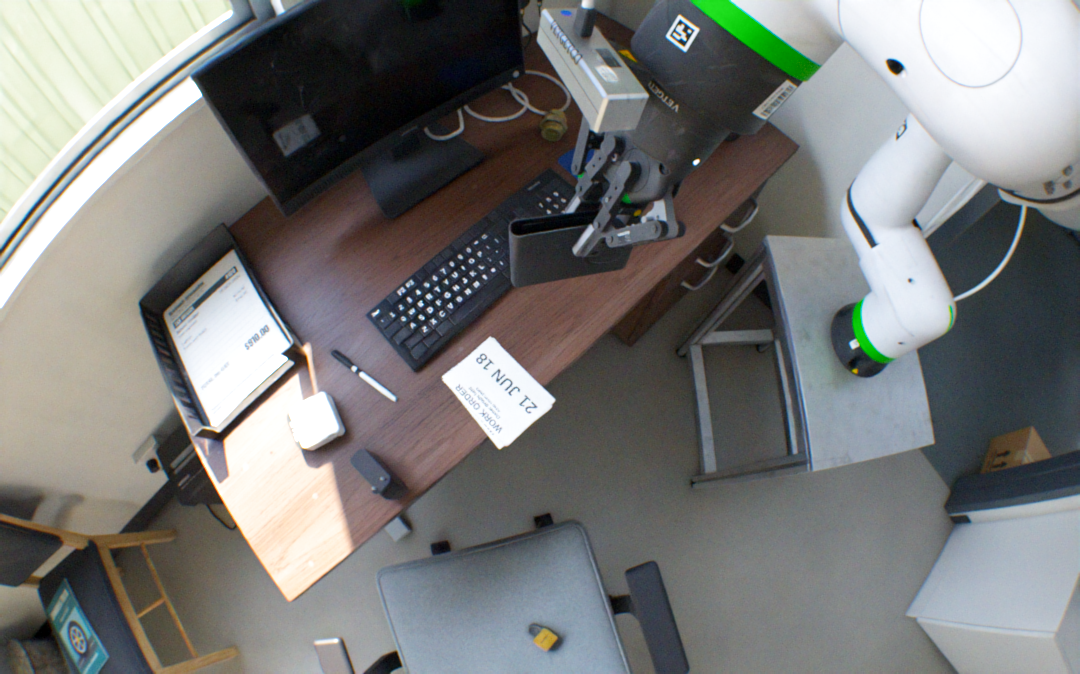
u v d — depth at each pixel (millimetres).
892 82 140
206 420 705
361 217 858
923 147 464
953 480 1341
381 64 643
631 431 1442
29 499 703
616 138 316
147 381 926
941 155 449
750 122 238
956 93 102
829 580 1243
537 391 741
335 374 747
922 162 483
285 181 682
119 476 1015
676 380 1501
